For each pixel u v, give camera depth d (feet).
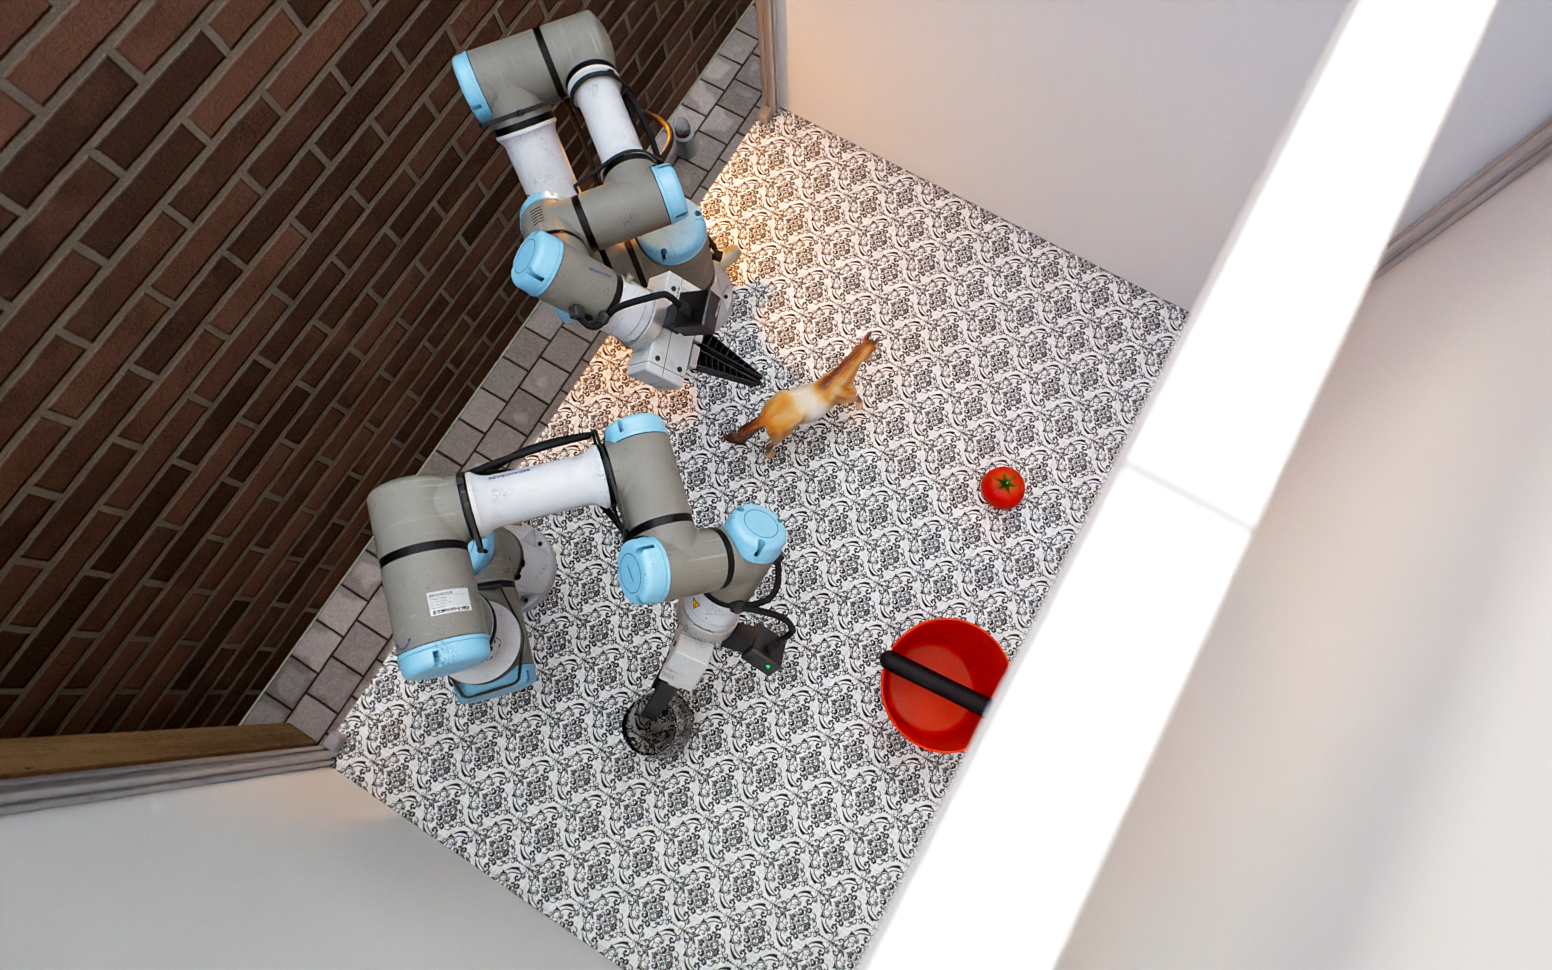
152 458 4.473
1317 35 2.512
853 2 3.390
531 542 3.606
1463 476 1.965
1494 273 2.327
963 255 4.050
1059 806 0.627
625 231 2.925
